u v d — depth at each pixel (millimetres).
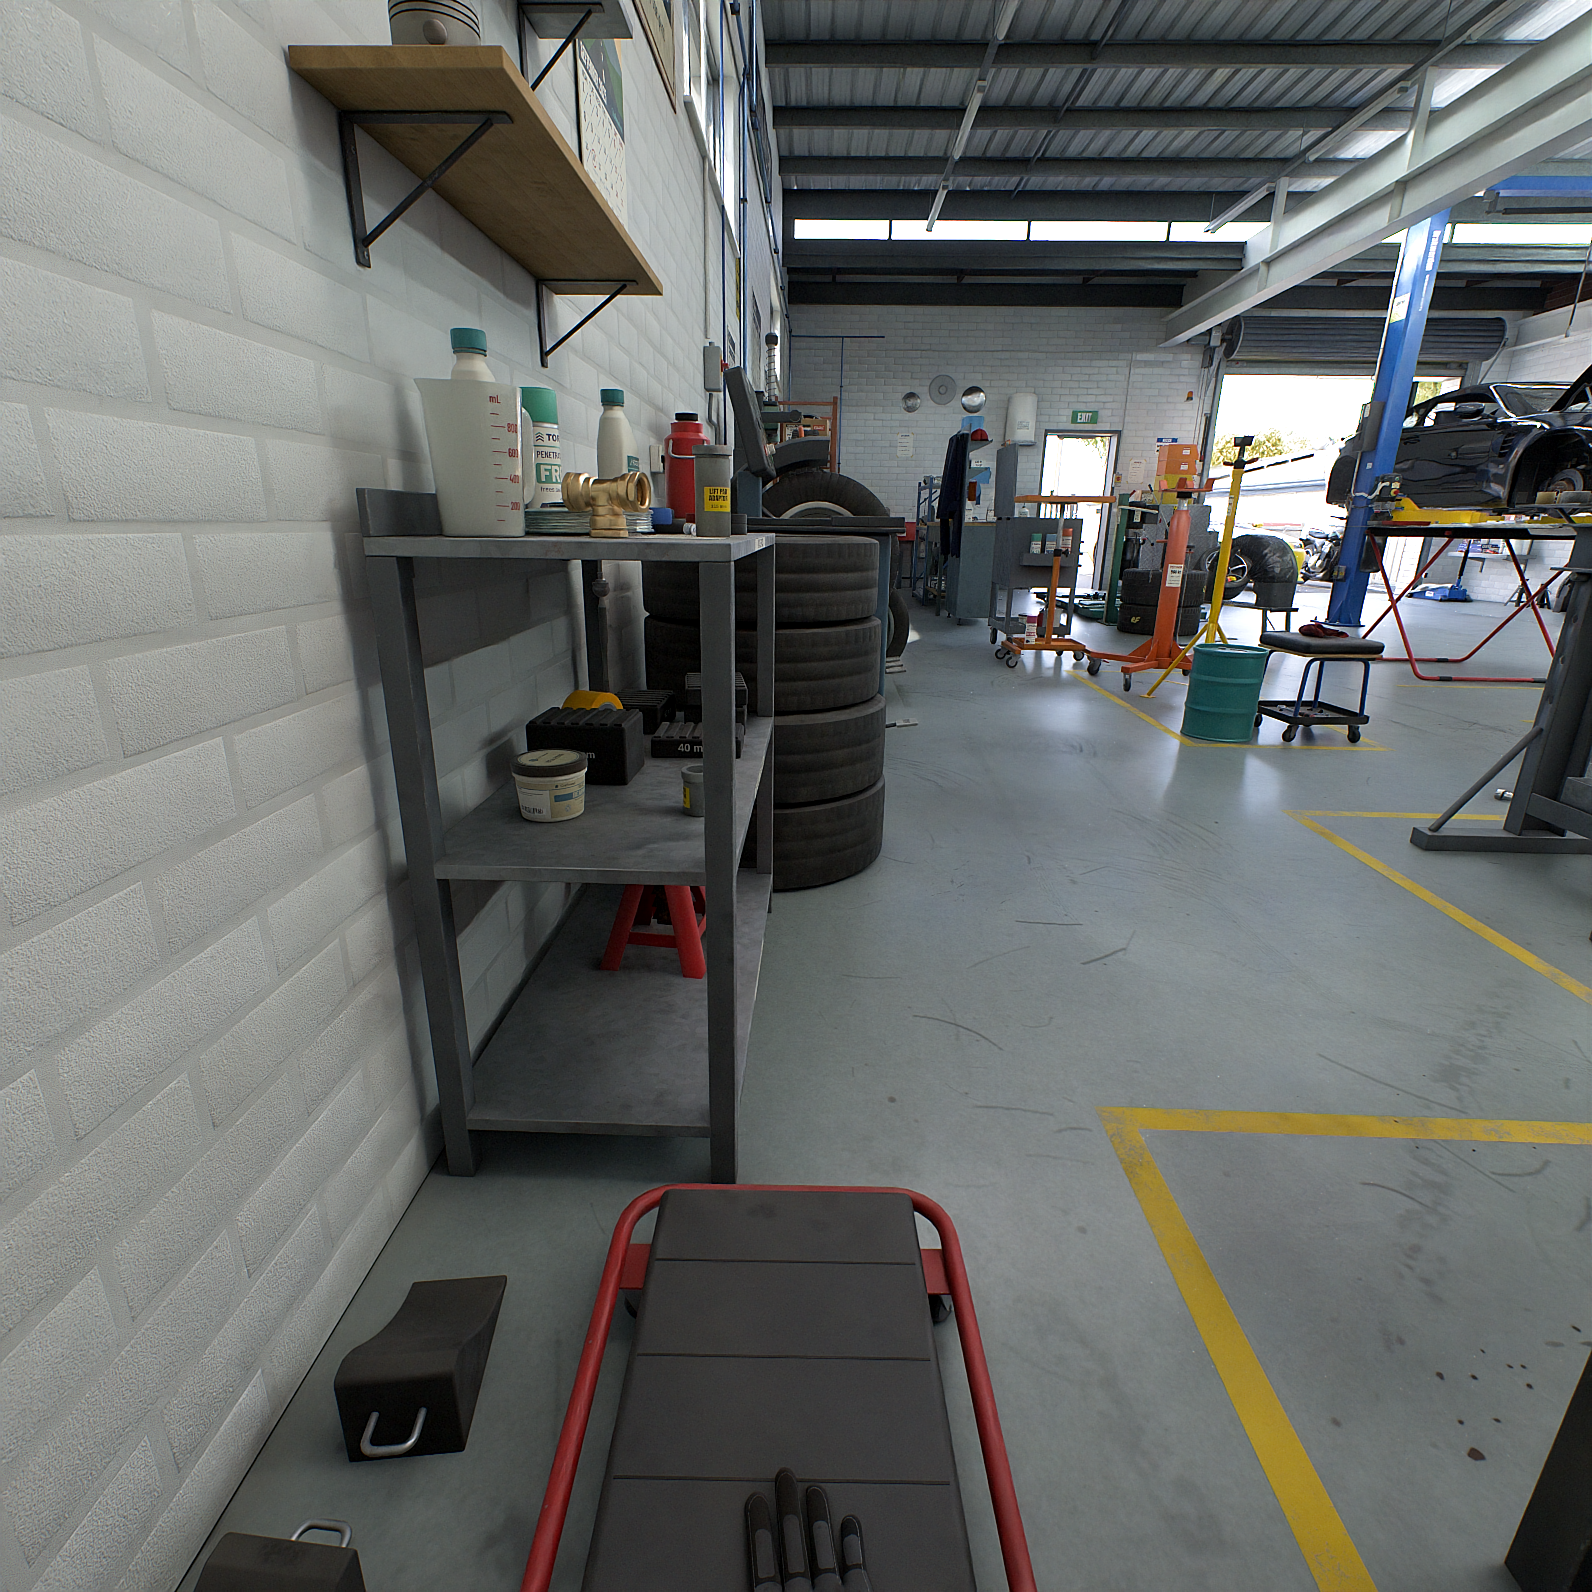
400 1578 735
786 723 1969
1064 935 1910
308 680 880
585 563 1758
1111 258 9491
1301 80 6930
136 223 648
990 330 11364
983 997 1654
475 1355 878
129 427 646
